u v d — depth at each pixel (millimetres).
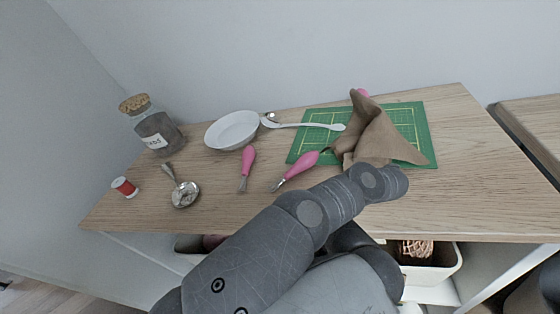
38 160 427
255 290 65
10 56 403
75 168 483
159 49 499
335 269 77
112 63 545
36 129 428
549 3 346
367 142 313
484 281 375
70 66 490
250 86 534
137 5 438
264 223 85
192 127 609
